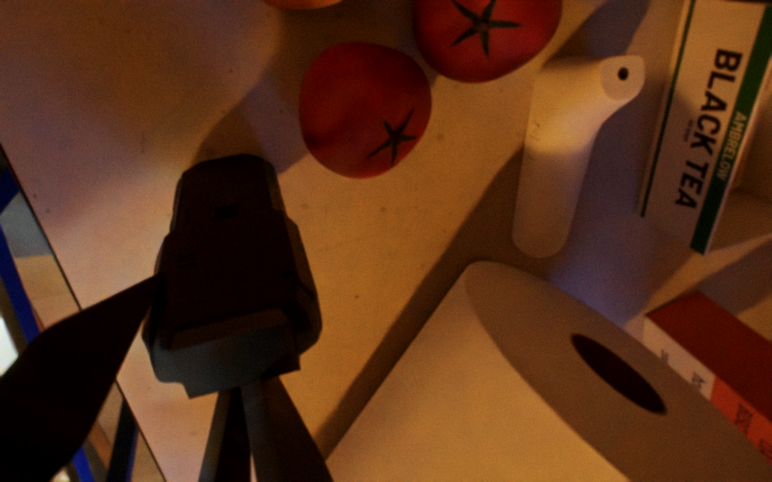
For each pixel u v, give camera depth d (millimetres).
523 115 271
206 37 212
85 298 264
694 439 224
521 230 302
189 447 347
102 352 103
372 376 355
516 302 269
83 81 209
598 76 220
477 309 233
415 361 263
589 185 310
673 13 261
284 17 215
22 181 224
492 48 191
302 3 192
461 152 274
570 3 244
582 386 215
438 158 272
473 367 216
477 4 181
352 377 350
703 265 383
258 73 225
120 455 583
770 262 403
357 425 301
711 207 273
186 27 208
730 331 363
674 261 371
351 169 204
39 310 1294
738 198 326
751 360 341
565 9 245
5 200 313
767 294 427
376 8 223
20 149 217
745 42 232
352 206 275
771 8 217
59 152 222
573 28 251
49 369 89
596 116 238
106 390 95
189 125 229
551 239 294
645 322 400
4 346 309
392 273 308
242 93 228
